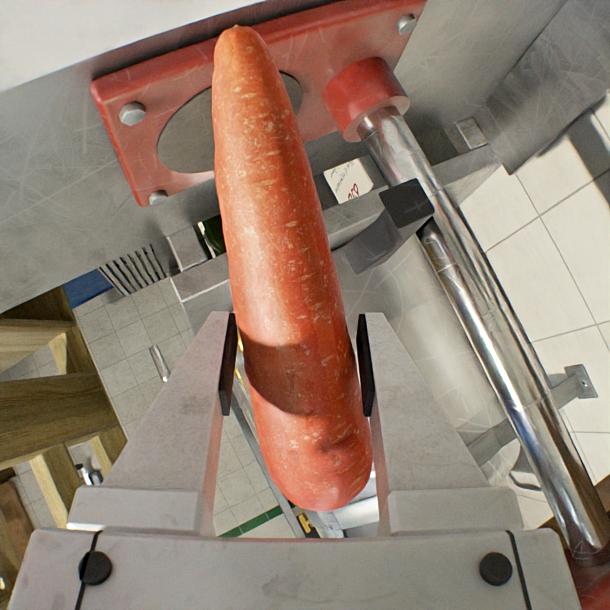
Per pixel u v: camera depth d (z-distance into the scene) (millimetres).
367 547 90
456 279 328
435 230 331
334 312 149
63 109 264
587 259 549
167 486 115
